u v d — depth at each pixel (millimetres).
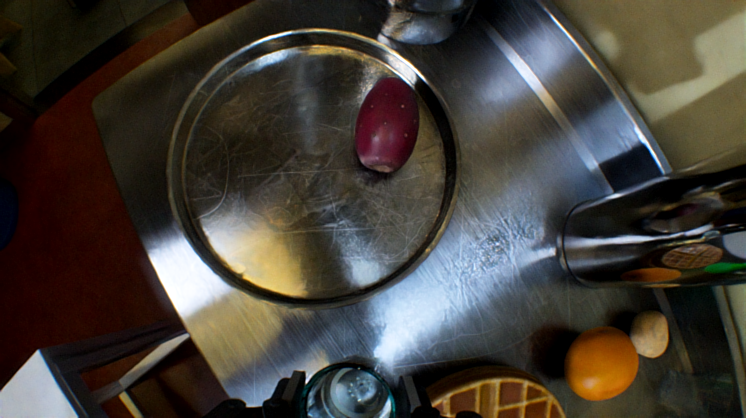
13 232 983
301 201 283
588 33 262
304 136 296
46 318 945
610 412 262
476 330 273
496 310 278
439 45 332
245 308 261
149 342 550
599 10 236
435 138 306
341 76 312
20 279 959
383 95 257
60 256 1007
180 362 985
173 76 300
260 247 272
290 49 314
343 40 309
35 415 260
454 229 291
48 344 923
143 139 283
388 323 269
